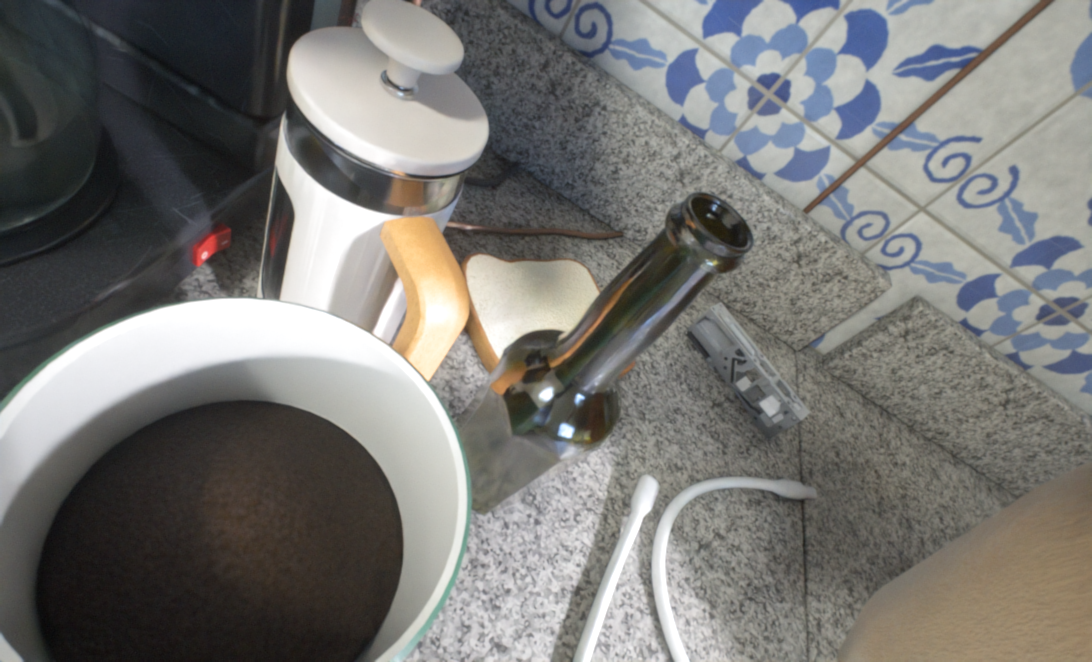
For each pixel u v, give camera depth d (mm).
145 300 252
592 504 327
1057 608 111
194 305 142
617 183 457
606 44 407
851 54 368
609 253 468
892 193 421
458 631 255
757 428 435
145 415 166
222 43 241
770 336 516
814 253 449
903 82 371
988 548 127
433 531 161
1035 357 479
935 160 397
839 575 389
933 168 401
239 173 286
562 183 472
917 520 468
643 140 426
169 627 141
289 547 161
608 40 405
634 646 291
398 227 204
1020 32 338
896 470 494
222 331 154
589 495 329
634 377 401
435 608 129
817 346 537
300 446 183
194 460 162
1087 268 418
